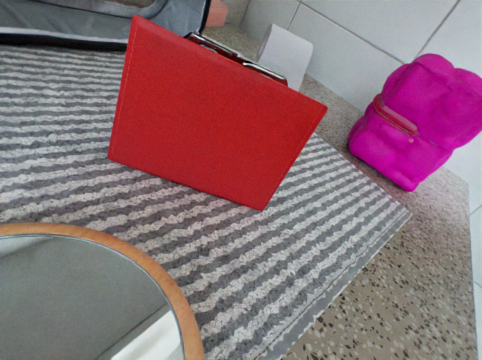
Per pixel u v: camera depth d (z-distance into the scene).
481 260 0.567
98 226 0.147
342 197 0.276
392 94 0.323
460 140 0.322
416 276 0.241
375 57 0.562
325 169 0.305
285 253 0.190
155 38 0.140
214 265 0.160
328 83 0.623
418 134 0.326
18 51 0.228
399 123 0.328
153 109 0.162
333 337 0.163
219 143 0.175
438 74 0.293
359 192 0.299
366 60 0.572
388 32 0.540
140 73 0.150
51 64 0.234
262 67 0.158
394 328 0.188
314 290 0.177
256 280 0.164
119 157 0.181
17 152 0.159
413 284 0.231
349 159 0.365
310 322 0.159
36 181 0.151
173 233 0.164
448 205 0.393
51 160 0.165
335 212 0.252
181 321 0.116
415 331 0.194
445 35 0.499
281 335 0.146
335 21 0.581
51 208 0.143
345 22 0.572
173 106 0.161
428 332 0.198
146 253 0.147
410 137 0.330
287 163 0.183
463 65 0.497
